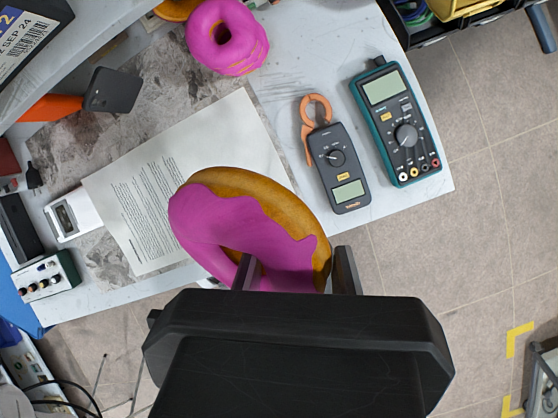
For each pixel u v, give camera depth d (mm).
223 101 506
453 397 1081
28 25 212
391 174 399
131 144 609
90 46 243
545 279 736
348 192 438
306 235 137
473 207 863
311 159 475
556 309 720
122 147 620
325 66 413
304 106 433
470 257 918
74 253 767
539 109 589
